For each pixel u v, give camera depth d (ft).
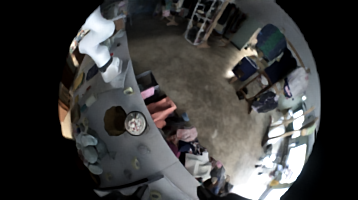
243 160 4.205
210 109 5.024
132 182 0.733
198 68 6.168
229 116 5.264
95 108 0.931
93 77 1.074
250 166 4.099
